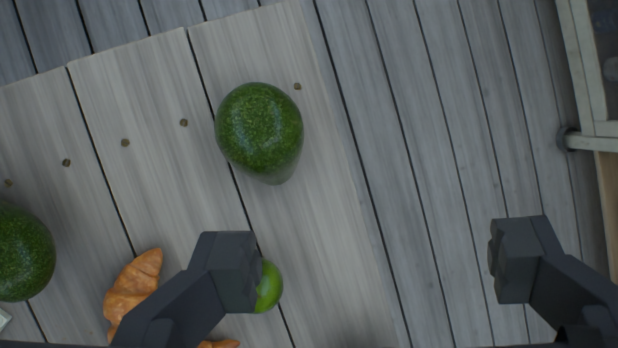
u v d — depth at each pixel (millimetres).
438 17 1346
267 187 447
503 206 1485
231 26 420
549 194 1536
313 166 457
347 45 1280
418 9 1325
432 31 1345
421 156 1381
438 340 1477
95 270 411
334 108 1290
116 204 411
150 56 403
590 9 1309
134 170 411
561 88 1502
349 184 469
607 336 86
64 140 391
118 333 102
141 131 409
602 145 1349
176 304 111
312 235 465
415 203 1393
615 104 1377
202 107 422
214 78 421
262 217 449
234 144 347
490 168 1454
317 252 468
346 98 1296
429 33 1343
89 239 406
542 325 1601
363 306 490
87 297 411
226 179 435
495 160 1469
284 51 436
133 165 410
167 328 102
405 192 1379
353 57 1288
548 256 107
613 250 1446
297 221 459
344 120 1302
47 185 391
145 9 1124
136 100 405
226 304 126
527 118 1474
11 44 1044
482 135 1432
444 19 1352
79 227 403
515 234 115
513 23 1421
